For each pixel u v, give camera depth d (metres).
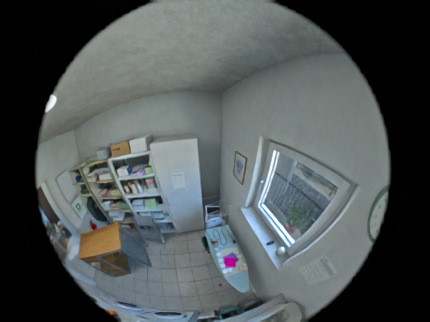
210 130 1.598
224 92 1.250
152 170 1.216
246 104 0.846
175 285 0.856
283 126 0.518
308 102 0.293
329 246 0.170
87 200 0.970
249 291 0.750
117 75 0.293
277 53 0.235
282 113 0.495
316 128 0.301
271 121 0.610
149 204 1.416
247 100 0.813
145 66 0.361
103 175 0.966
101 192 1.067
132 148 0.993
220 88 1.145
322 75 0.128
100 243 0.522
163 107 1.229
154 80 0.643
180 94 1.208
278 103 0.497
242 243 1.254
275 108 0.537
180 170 1.238
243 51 0.312
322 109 0.230
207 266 1.274
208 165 1.880
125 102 0.967
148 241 1.570
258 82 0.593
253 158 0.914
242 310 0.317
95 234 0.582
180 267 1.206
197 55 0.379
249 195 1.079
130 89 0.636
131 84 0.541
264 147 0.840
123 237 1.439
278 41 0.135
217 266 0.756
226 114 1.340
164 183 1.255
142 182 1.555
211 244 1.012
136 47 0.141
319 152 0.313
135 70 0.355
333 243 0.154
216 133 1.647
